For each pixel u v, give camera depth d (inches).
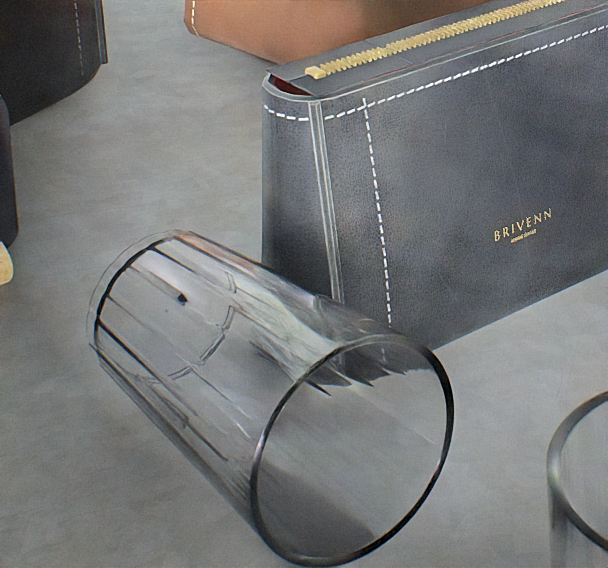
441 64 25.02
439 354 26.41
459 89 25.34
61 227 30.04
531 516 22.84
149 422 24.69
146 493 23.20
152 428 24.55
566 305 27.82
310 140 23.86
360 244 24.61
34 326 27.04
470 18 26.44
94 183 31.62
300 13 34.74
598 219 27.99
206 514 22.80
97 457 23.93
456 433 24.52
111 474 23.58
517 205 26.58
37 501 23.04
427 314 25.78
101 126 33.92
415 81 24.73
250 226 30.15
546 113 26.67
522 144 26.42
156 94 35.41
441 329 26.05
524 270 27.01
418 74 24.75
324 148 23.82
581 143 27.36
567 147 27.15
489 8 26.86
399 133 24.70
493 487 23.39
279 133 24.00
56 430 24.51
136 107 34.79
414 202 25.13
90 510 22.87
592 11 27.02
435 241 25.57
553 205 27.17
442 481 23.49
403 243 25.15
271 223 24.75
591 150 27.55
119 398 25.24
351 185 24.29
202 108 34.79
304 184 24.11
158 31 38.66
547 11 26.78
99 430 24.51
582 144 27.38
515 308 27.23
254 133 33.72
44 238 29.67
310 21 34.61
